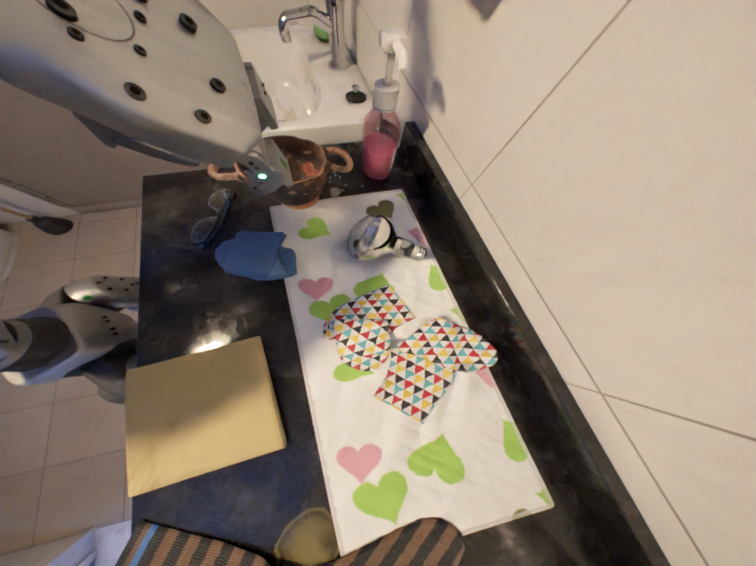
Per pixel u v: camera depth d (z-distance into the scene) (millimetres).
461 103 230
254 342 246
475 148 230
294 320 265
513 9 157
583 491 208
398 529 200
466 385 247
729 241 100
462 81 221
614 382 166
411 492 211
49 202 1070
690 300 116
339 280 286
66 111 715
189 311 265
